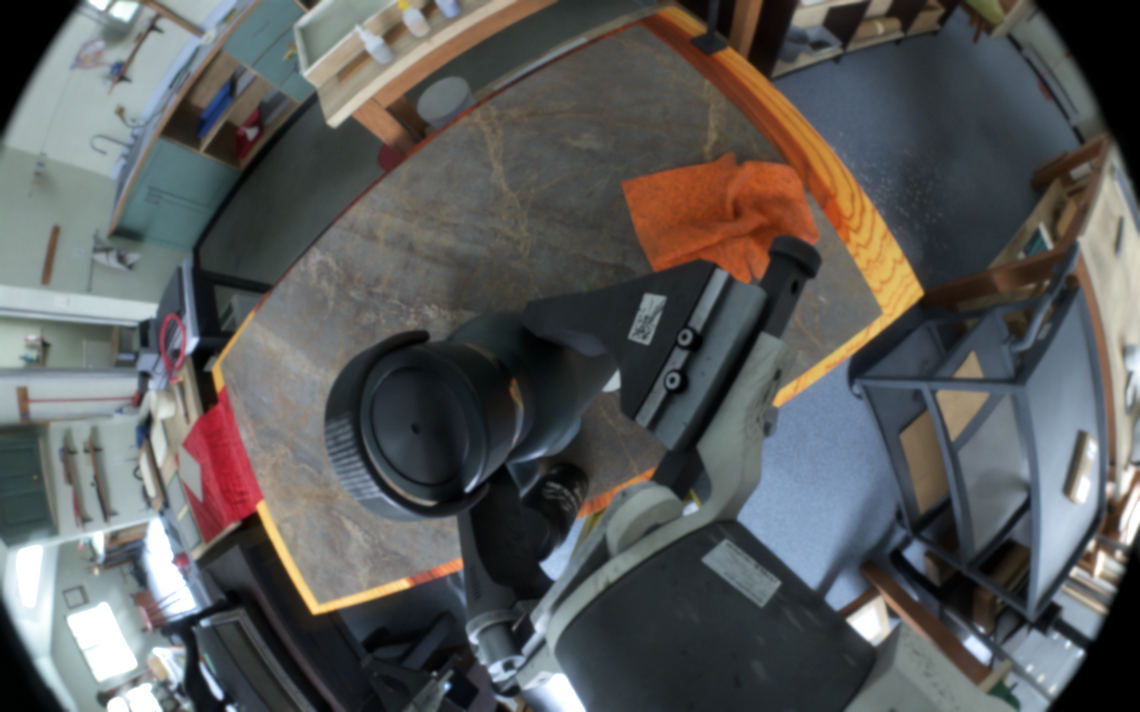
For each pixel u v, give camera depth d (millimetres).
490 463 105
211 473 824
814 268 66
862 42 932
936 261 1005
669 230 564
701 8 1047
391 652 1550
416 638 1326
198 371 942
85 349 1592
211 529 843
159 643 2503
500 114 639
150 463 937
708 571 55
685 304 80
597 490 592
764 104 528
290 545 763
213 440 851
